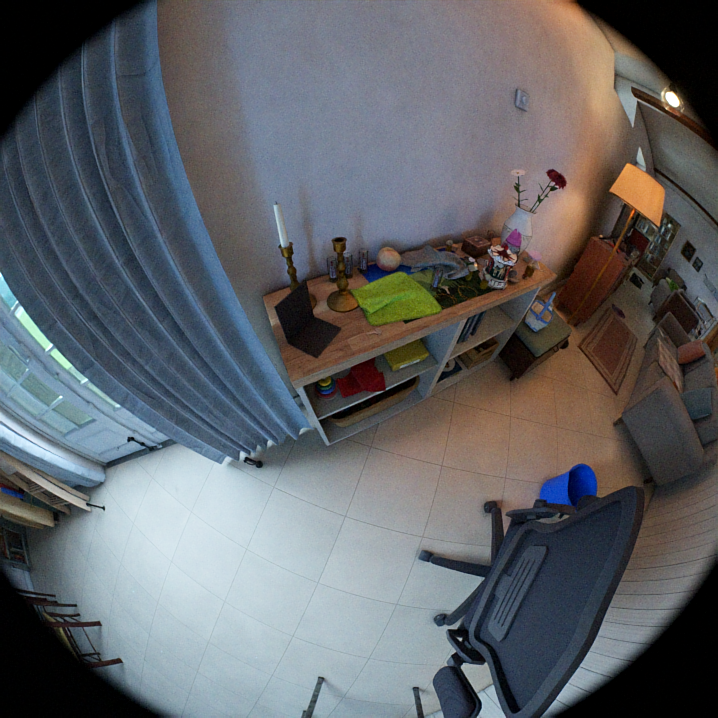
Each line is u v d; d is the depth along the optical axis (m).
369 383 0.927
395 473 1.130
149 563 0.674
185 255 0.390
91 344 0.359
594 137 0.560
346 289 0.662
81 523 0.642
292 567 0.827
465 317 0.685
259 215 0.536
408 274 0.767
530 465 1.075
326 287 0.733
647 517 0.527
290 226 0.604
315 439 1.250
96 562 0.497
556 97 0.366
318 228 0.648
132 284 0.340
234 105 0.281
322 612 0.674
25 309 0.161
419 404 1.361
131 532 0.768
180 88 0.179
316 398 0.928
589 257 1.299
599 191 1.036
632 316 1.884
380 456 1.188
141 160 0.198
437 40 0.220
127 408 0.541
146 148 0.195
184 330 0.488
